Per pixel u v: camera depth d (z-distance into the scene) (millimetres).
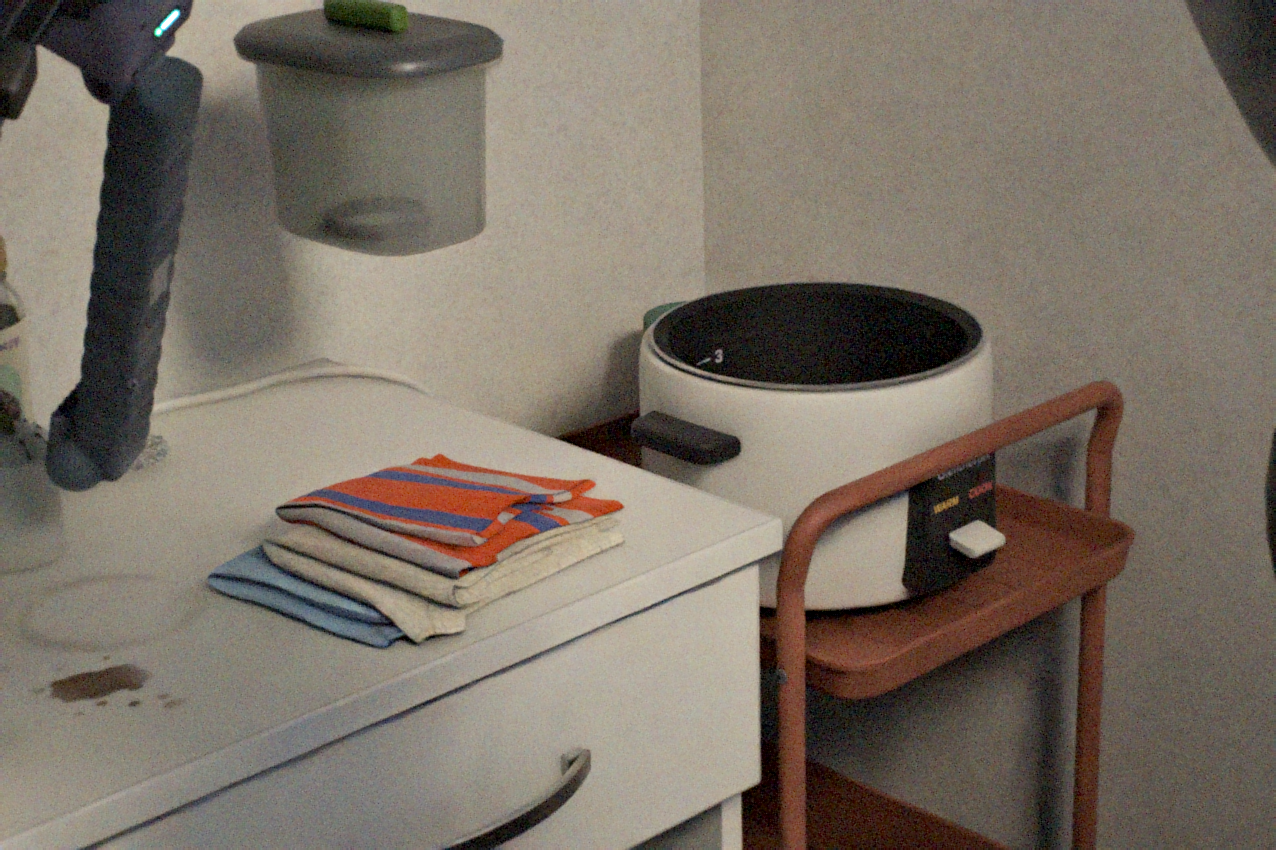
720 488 1440
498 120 1652
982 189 1615
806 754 1887
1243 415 1512
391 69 1234
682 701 1293
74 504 1342
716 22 1752
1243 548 1538
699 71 1776
